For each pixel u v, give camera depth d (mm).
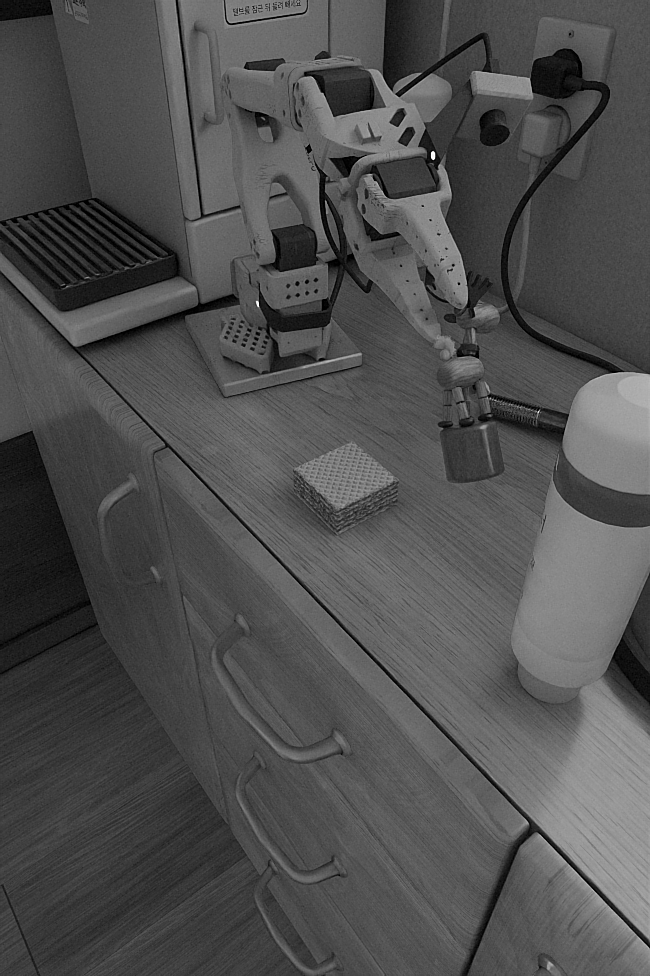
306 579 509
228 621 624
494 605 491
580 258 718
